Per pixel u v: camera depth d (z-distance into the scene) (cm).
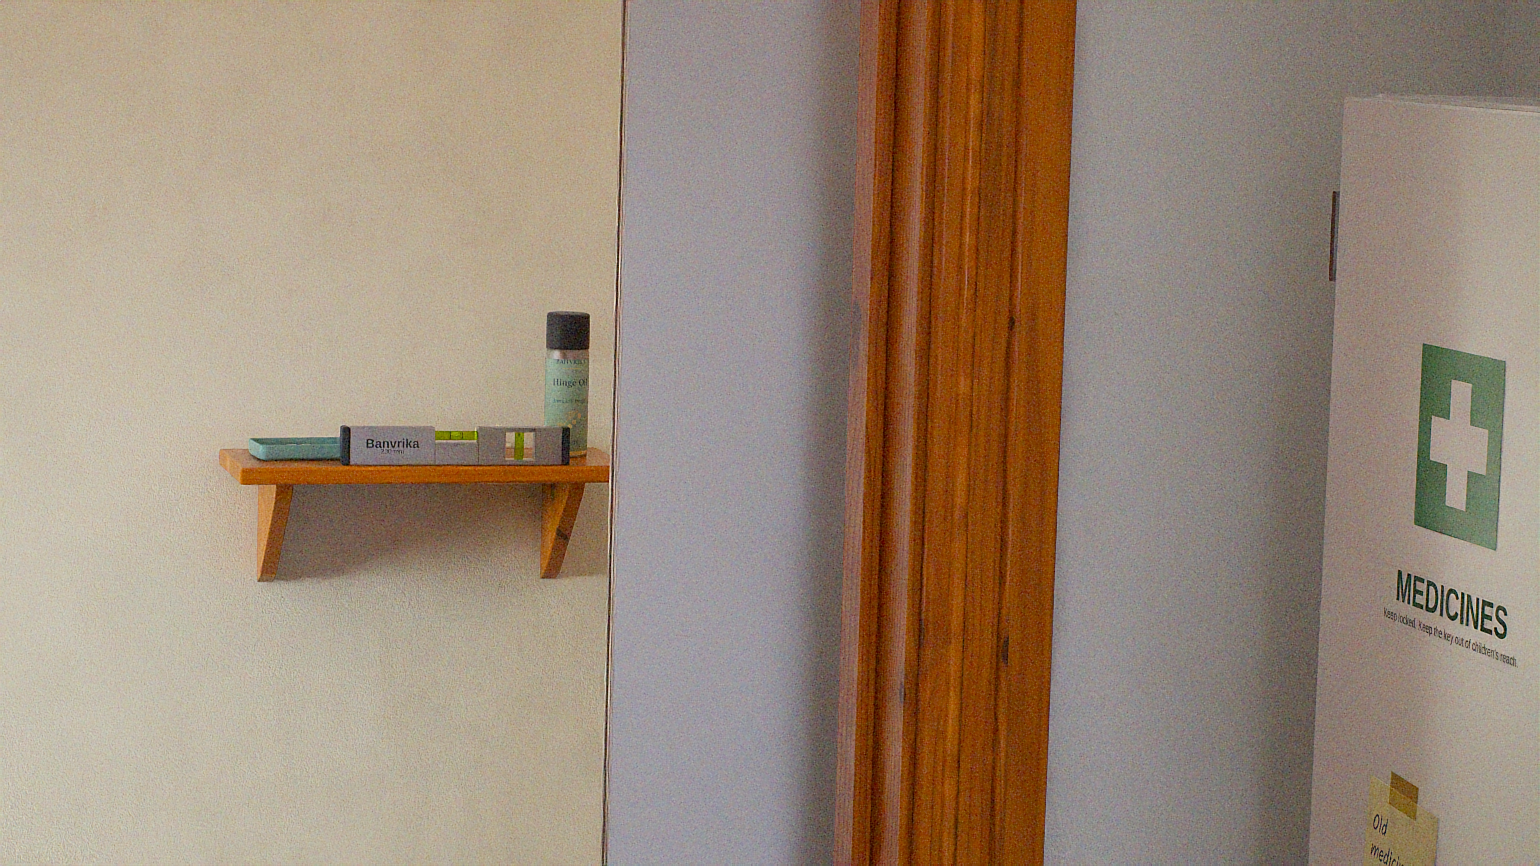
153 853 398.9
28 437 390.3
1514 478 169.5
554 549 401.2
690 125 223.4
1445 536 176.2
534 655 407.4
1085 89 202.3
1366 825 184.5
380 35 395.0
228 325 394.4
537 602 406.8
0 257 387.4
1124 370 204.8
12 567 391.5
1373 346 183.6
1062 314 201.4
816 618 228.8
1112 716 207.0
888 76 204.4
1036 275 200.7
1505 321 170.3
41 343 389.5
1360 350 185.0
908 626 203.3
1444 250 176.1
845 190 226.0
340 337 397.7
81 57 387.2
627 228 223.3
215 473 395.9
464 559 404.1
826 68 224.9
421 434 386.0
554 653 407.9
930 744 203.0
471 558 404.3
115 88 388.5
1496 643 171.2
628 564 225.7
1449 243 175.6
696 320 224.9
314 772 402.5
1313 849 190.5
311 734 401.9
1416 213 179.0
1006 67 199.6
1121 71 202.7
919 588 203.2
